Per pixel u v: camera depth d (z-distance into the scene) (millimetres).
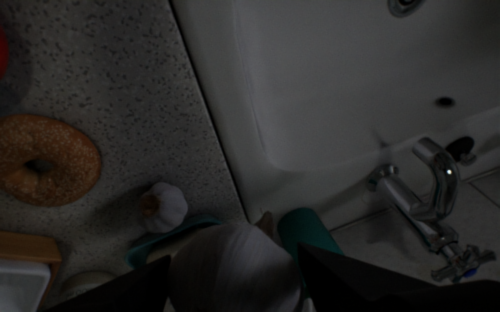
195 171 306
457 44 452
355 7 382
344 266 85
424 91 420
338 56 421
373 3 385
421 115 392
